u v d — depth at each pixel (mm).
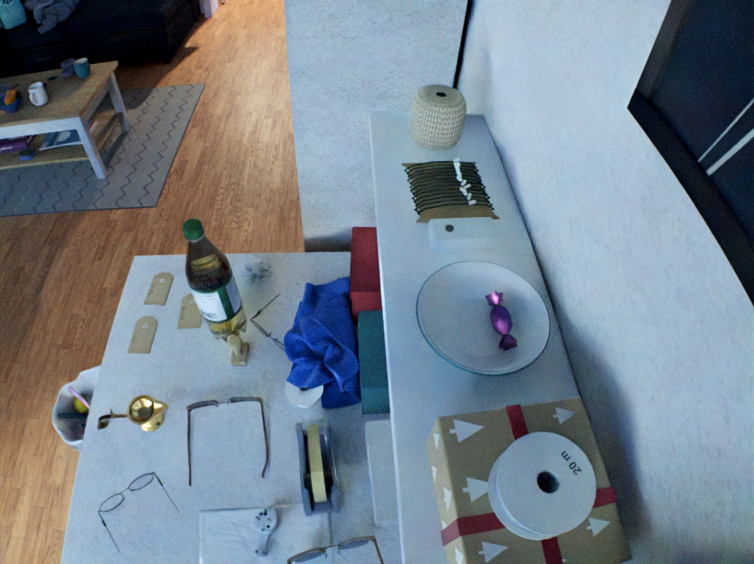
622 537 280
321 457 756
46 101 1950
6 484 1306
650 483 298
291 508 720
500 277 463
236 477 744
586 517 267
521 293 454
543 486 302
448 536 310
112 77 2240
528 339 428
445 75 795
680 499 262
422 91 583
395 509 649
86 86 2050
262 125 2608
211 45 3276
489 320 448
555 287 468
